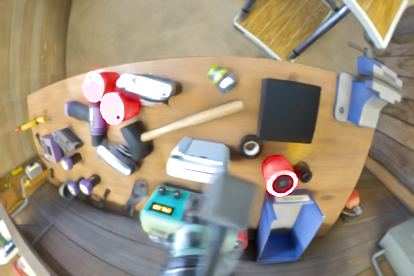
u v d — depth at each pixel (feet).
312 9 2.258
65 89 1.405
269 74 1.045
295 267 1.240
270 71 1.036
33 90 3.055
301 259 1.327
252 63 1.040
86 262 1.164
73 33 3.777
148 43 3.698
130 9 3.338
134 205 1.758
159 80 0.973
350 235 1.370
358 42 2.457
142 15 3.392
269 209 1.171
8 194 1.429
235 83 1.022
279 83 0.938
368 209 1.669
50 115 1.620
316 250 1.372
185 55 3.694
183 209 1.245
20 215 1.249
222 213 0.205
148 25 3.497
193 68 1.128
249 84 1.101
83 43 3.905
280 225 1.541
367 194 2.042
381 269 0.581
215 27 3.305
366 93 0.694
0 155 1.819
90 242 1.462
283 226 1.542
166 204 1.270
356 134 1.035
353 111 0.877
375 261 0.707
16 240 0.515
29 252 0.516
